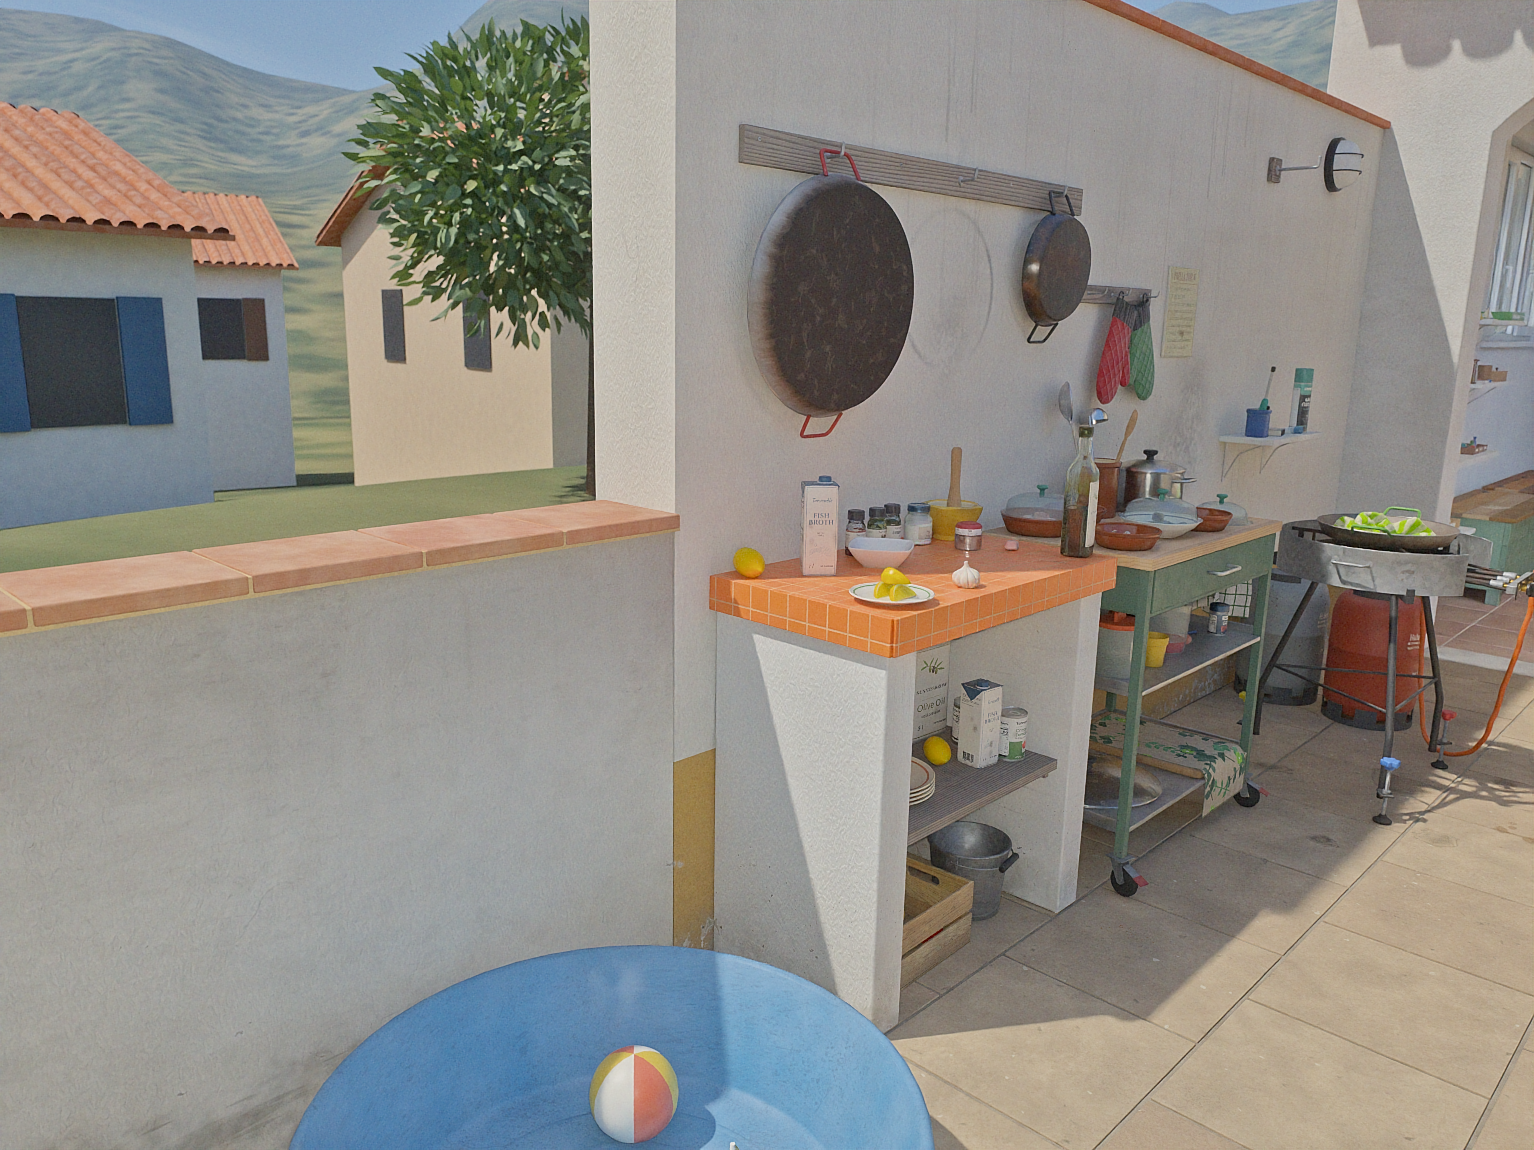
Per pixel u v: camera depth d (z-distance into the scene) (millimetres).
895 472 2691
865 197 2305
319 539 1874
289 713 1708
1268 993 2380
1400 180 4700
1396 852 3039
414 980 1947
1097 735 3325
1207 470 3990
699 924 2452
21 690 1446
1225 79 3596
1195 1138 1950
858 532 2493
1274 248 4096
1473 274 4588
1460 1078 2119
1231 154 3716
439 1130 1866
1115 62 3103
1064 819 2636
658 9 2039
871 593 2128
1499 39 4397
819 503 2276
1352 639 3960
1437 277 4657
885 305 2427
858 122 2399
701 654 2321
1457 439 4832
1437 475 4759
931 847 2680
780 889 2310
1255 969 2469
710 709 2367
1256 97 3782
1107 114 3117
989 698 2528
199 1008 1682
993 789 2444
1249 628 3228
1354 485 4991
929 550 2591
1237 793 3311
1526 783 3523
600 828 2199
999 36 2706
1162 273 3503
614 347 2262
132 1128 1639
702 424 2219
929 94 2553
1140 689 2673
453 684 1907
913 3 2464
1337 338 4722
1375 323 4841
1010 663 2678
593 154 2223
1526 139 6416
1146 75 3235
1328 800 3370
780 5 2187
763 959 2378
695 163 2099
